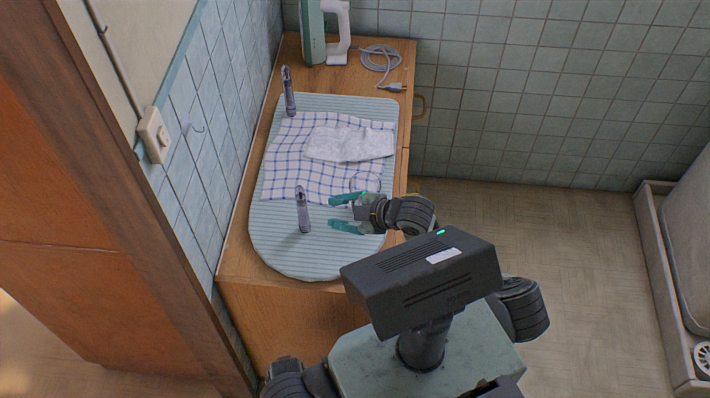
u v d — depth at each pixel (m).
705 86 1.907
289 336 1.591
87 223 1.145
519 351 2.016
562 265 2.213
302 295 1.361
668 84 1.918
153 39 0.930
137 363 1.890
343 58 1.778
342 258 1.348
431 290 0.732
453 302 0.745
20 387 1.965
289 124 1.597
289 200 1.448
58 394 1.950
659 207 2.233
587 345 2.026
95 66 0.763
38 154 0.967
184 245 1.149
